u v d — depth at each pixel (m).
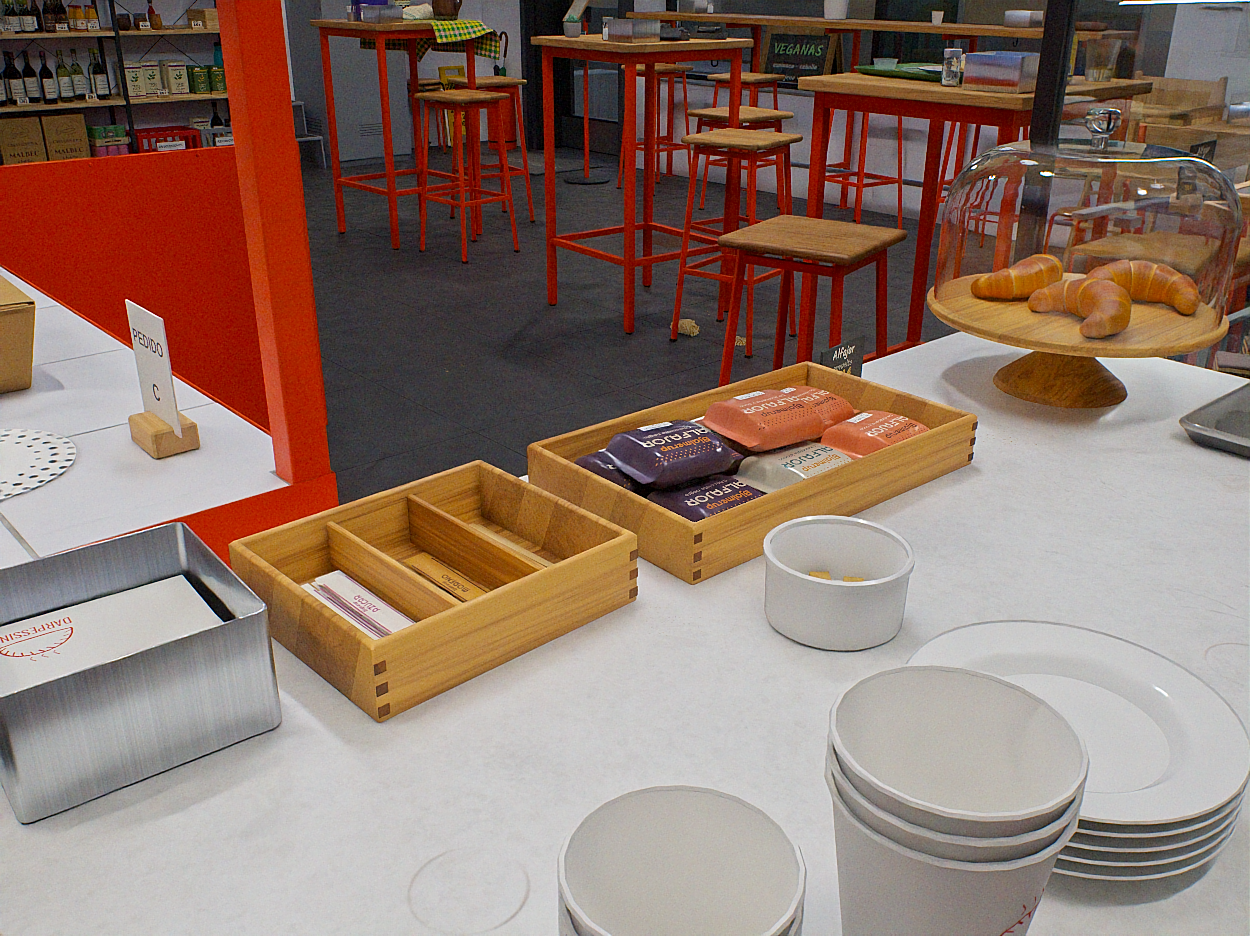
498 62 8.971
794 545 0.763
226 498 0.786
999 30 5.444
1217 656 0.704
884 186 6.586
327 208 6.656
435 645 0.647
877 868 0.407
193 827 0.558
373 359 4.093
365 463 3.233
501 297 4.878
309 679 0.675
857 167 6.692
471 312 4.662
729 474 0.938
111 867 0.533
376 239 5.904
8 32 6.589
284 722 0.636
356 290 4.968
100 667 0.554
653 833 0.416
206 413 0.936
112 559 0.679
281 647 0.706
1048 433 1.043
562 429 3.482
